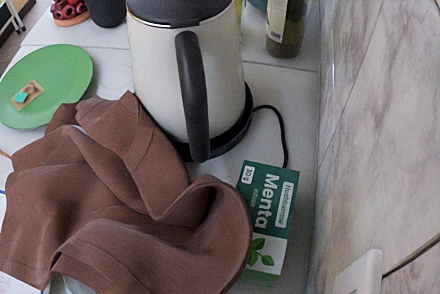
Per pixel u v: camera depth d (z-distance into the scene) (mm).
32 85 569
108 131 459
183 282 345
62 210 426
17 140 526
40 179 433
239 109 487
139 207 425
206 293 344
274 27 558
